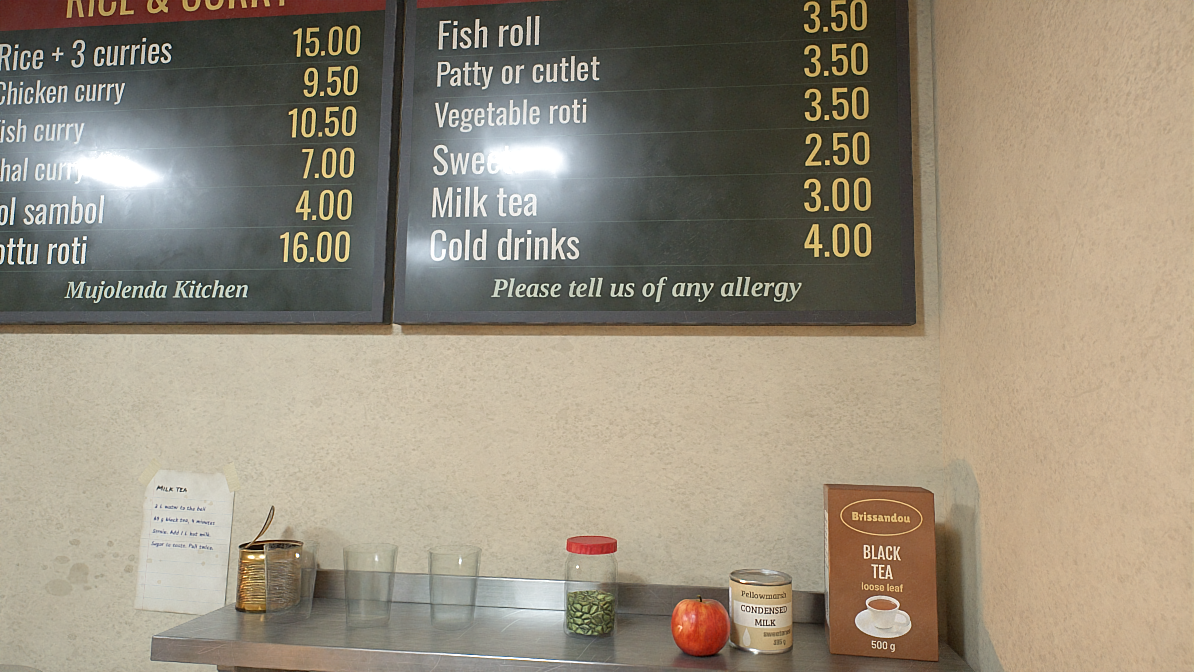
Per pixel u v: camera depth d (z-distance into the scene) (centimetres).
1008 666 81.6
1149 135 55.7
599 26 113.9
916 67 110.4
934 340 106.3
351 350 117.3
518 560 110.8
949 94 102.0
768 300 106.7
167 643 93.3
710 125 110.2
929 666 86.8
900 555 90.0
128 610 117.8
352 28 119.2
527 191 112.8
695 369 110.2
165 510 118.5
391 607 108.3
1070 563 67.7
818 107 108.4
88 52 125.0
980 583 90.0
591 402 111.7
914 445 105.3
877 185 106.3
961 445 96.9
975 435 91.8
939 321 106.2
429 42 117.3
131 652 117.1
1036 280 74.8
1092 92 64.0
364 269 115.0
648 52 112.5
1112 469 60.7
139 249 120.2
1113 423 60.6
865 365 107.2
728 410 109.0
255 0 121.9
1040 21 74.1
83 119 123.9
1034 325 75.3
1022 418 78.1
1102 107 62.4
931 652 88.4
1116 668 60.0
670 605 106.1
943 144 104.6
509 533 111.3
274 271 116.8
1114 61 60.5
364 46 118.6
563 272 110.9
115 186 121.9
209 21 122.6
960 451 97.2
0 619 120.5
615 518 109.6
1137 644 57.1
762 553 106.5
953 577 99.9
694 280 108.3
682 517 108.4
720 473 108.3
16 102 125.8
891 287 104.7
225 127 120.4
